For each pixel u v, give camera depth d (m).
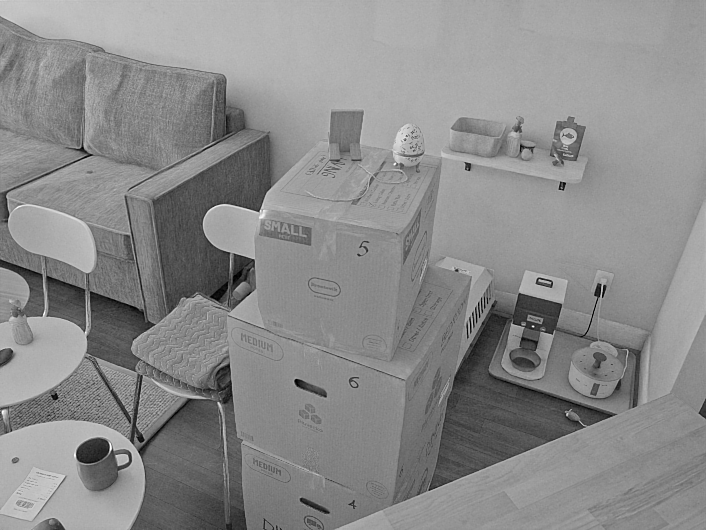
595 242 2.536
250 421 1.578
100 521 1.251
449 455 2.151
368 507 1.530
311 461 1.538
